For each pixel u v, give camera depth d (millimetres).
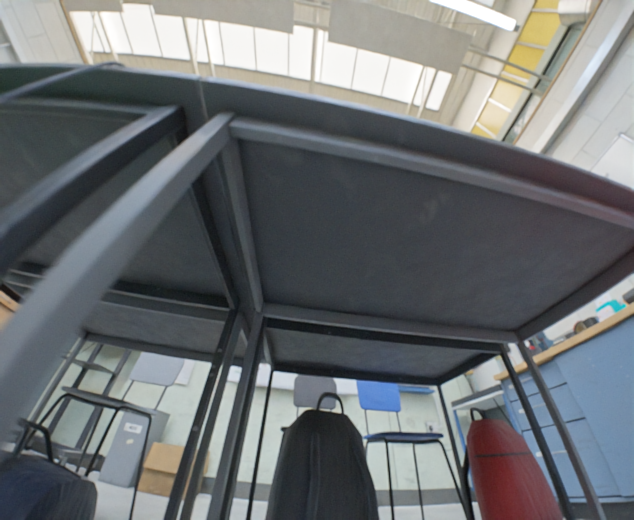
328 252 503
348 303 658
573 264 487
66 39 1747
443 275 541
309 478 396
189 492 437
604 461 976
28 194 138
